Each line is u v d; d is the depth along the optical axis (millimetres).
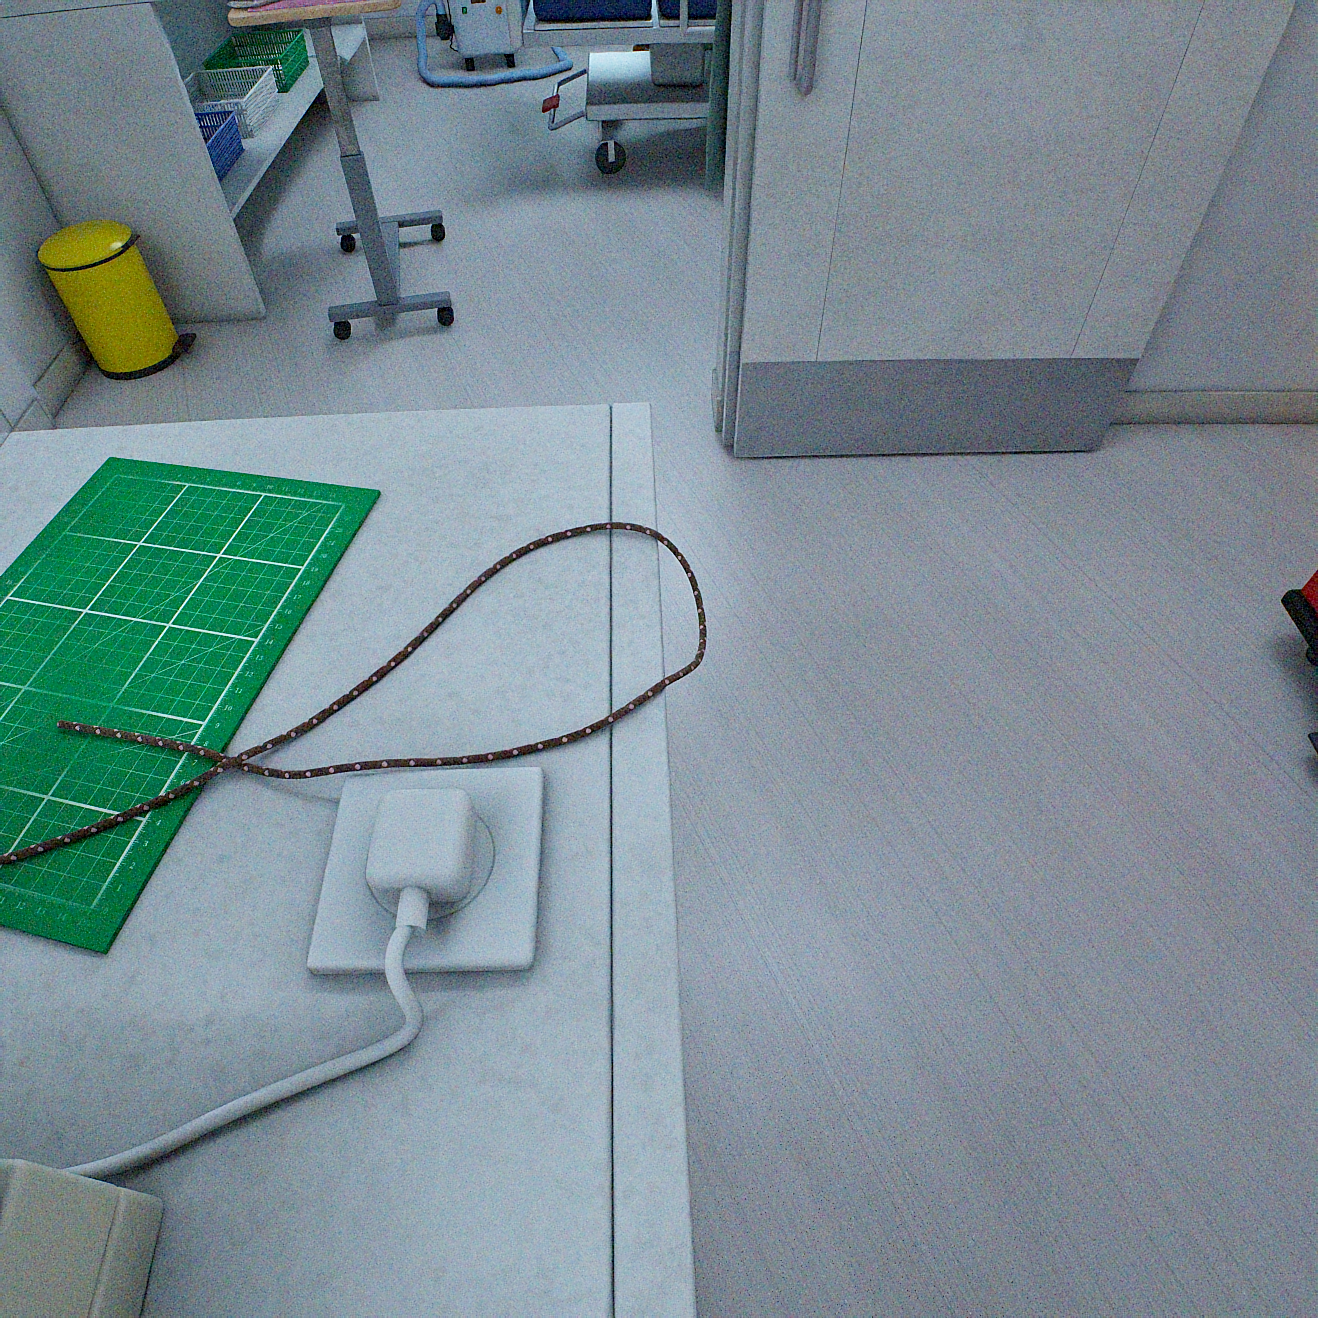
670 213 3020
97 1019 301
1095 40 1420
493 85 3927
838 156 1573
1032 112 1514
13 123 2120
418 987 309
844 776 1569
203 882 335
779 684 1702
